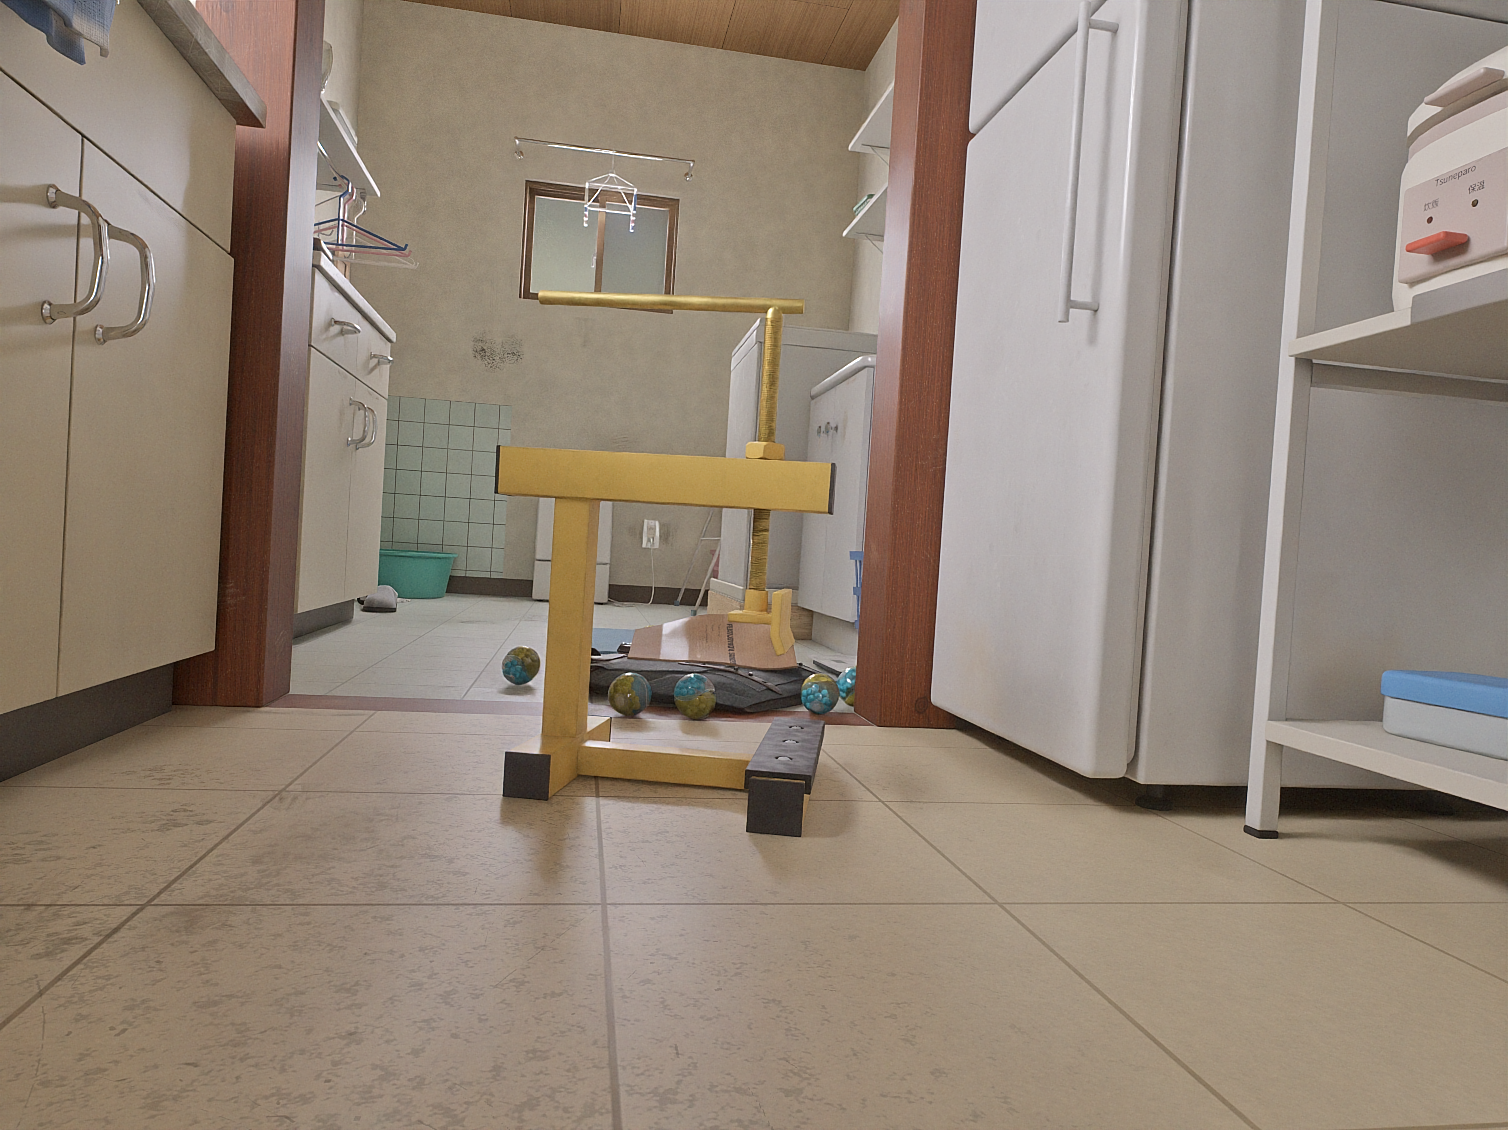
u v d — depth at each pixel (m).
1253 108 1.046
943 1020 0.558
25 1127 0.411
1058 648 1.112
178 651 1.181
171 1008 0.518
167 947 0.590
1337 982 0.647
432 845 0.812
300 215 1.401
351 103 3.879
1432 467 1.099
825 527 2.644
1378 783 1.101
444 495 4.101
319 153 2.895
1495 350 0.903
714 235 4.261
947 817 1.003
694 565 4.294
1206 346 1.046
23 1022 0.494
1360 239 1.073
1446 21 1.083
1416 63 1.078
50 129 0.844
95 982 0.541
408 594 3.629
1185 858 0.910
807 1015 0.554
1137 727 1.061
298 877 0.720
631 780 1.076
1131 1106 0.481
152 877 0.702
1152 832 0.994
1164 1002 0.600
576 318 4.171
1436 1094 0.510
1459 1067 0.541
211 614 1.281
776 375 1.051
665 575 4.274
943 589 1.473
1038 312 1.211
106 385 0.968
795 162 4.312
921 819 0.989
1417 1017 0.601
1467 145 0.832
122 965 0.563
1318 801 1.185
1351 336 0.898
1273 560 0.997
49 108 0.847
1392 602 1.096
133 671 1.064
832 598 2.529
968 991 0.598
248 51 1.325
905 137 1.539
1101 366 1.054
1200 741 1.060
